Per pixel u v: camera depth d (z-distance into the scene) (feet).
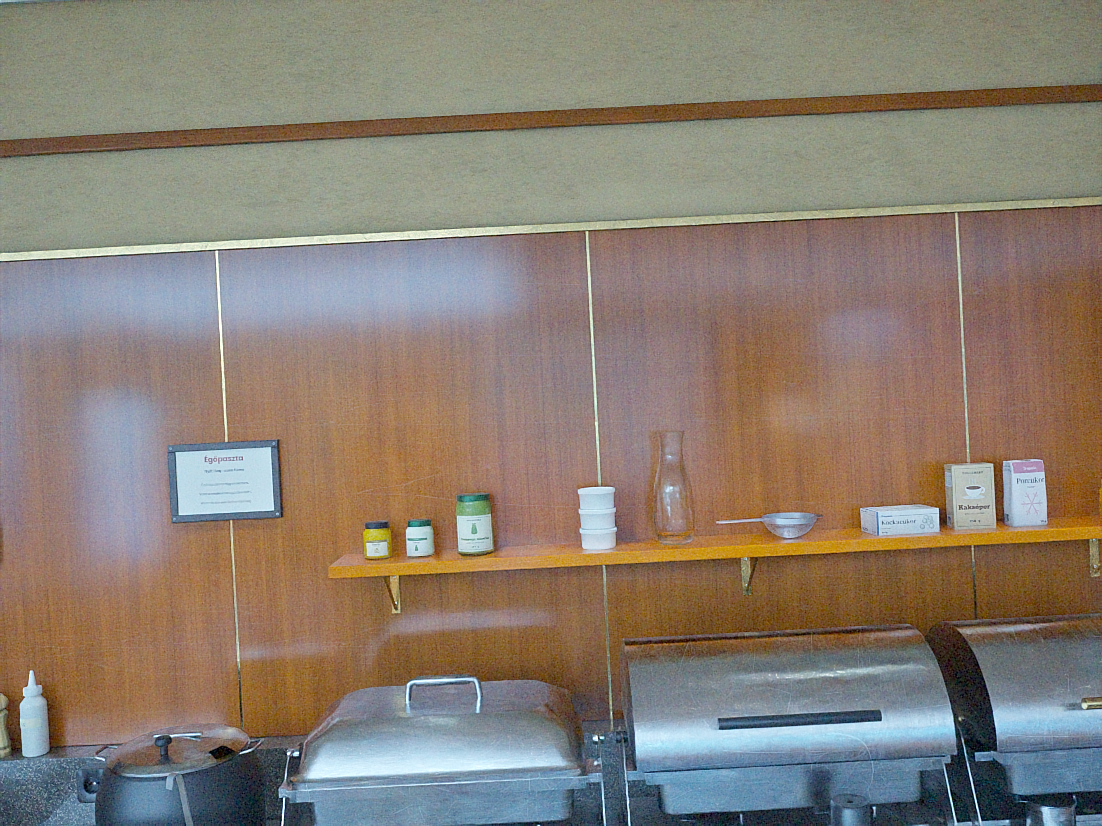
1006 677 6.154
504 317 7.849
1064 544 7.862
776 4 7.888
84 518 7.857
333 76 7.889
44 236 7.896
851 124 7.894
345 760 6.120
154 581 7.860
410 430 7.854
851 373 7.853
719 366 7.852
